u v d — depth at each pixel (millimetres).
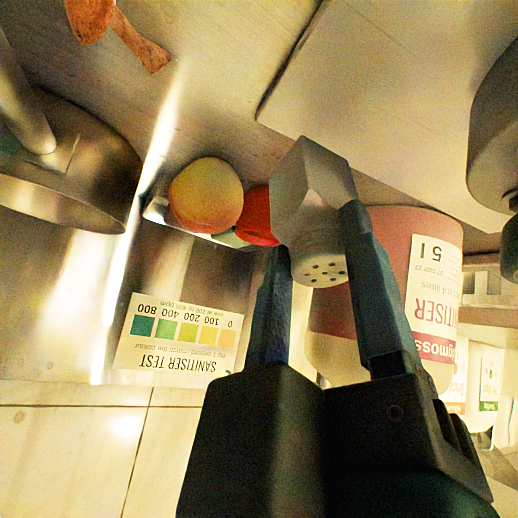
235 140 252
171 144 279
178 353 464
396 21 127
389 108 174
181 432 486
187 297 478
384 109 175
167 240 464
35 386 383
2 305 351
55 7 162
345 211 146
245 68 177
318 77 162
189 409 495
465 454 73
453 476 57
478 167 146
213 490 60
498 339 567
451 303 292
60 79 220
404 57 142
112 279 418
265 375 70
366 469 62
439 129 182
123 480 435
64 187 240
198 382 482
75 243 395
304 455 61
